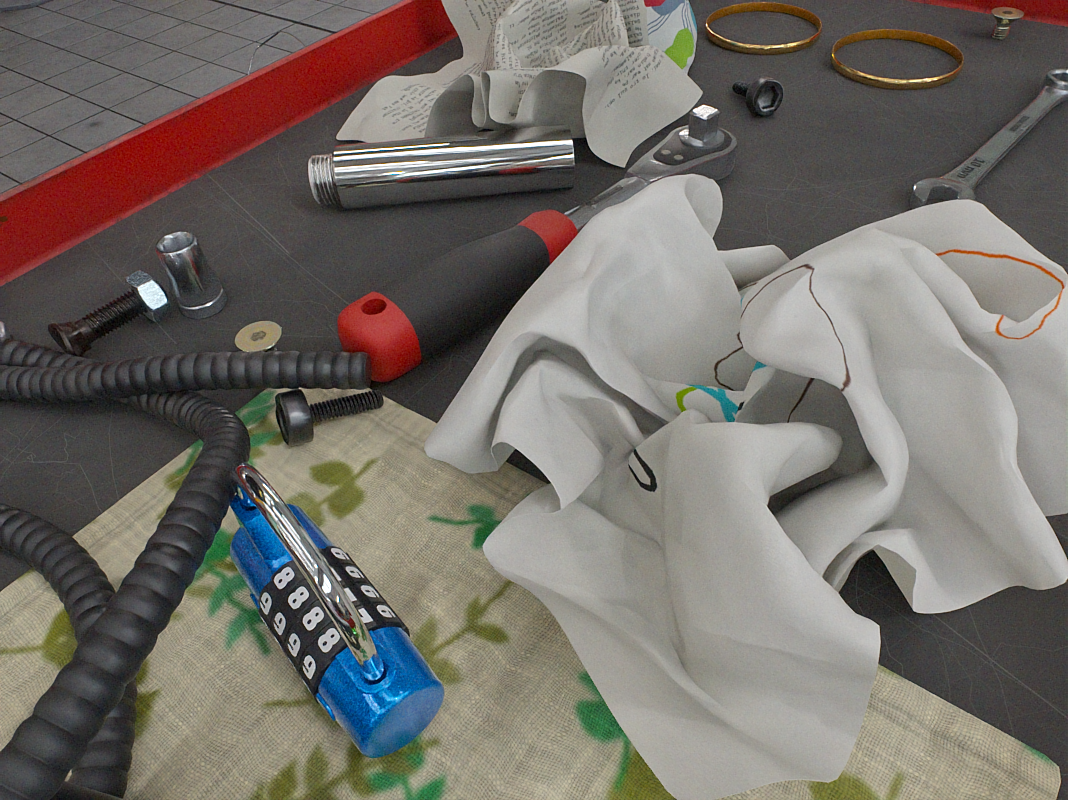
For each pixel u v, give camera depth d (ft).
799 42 1.388
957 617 0.632
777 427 0.545
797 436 0.533
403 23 1.424
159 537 0.524
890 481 0.510
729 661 0.546
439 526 0.720
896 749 0.562
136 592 0.489
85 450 0.816
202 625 0.660
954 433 0.616
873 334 0.604
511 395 0.642
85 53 8.904
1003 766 0.550
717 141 1.079
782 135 1.193
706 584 0.536
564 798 0.551
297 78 1.287
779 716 0.539
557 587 0.621
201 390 0.870
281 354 0.773
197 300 0.939
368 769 0.572
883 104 1.243
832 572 0.559
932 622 0.631
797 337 0.554
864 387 0.526
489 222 1.072
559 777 0.561
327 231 1.079
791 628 0.484
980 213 0.634
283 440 0.806
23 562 0.722
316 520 0.730
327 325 0.937
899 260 0.557
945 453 0.631
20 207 1.021
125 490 0.775
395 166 1.052
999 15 1.356
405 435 0.798
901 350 0.595
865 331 0.600
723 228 1.031
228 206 1.140
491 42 1.262
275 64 1.247
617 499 0.728
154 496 0.764
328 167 1.060
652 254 0.686
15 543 0.692
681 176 0.706
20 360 0.865
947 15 1.473
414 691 0.537
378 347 0.802
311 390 0.856
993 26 1.427
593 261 0.647
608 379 0.656
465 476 0.759
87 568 0.665
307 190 1.159
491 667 0.621
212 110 1.186
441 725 0.591
